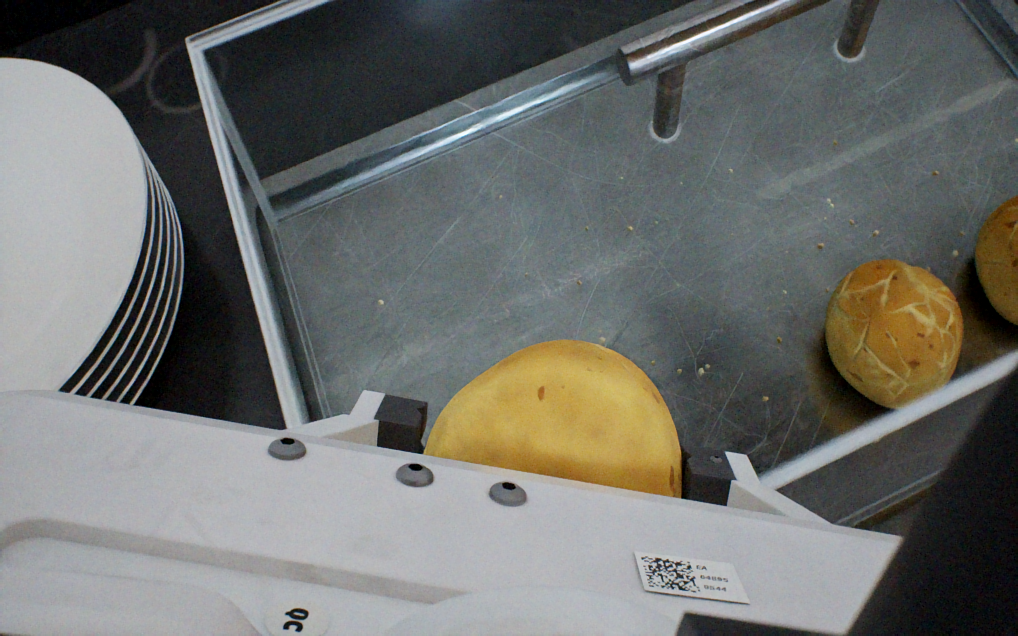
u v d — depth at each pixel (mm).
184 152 506
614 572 123
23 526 114
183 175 500
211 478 130
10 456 127
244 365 446
